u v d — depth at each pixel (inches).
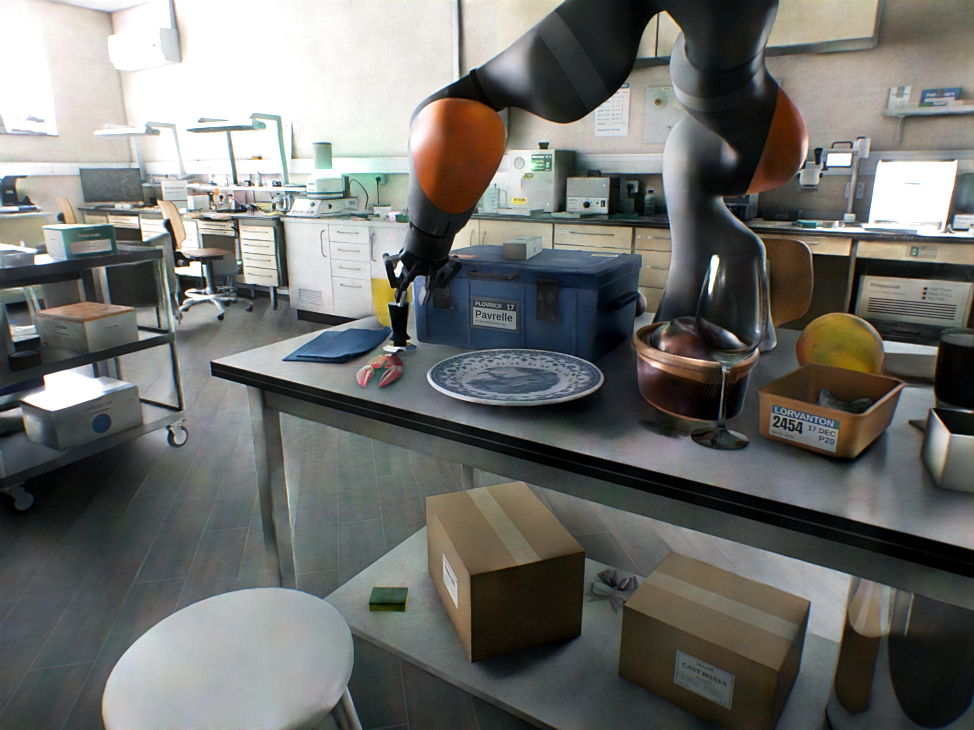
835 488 27.13
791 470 28.77
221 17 221.42
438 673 49.21
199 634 35.52
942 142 122.92
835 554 27.16
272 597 38.50
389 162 193.65
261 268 203.59
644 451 30.84
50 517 90.12
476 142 33.75
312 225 190.72
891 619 37.56
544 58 32.38
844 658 41.68
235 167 230.55
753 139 41.25
